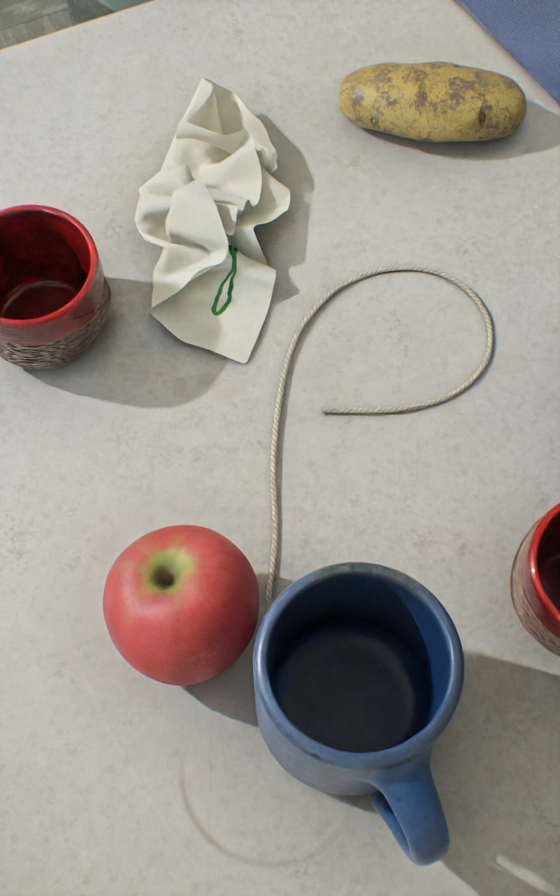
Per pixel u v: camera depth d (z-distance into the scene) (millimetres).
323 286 652
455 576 588
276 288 651
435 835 479
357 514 600
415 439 616
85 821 542
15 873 533
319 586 503
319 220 669
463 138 673
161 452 613
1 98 702
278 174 681
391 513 600
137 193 676
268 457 612
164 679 531
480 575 588
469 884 532
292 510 601
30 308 642
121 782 549
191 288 647
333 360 634
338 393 627
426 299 649
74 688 566
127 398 625
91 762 552
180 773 550
